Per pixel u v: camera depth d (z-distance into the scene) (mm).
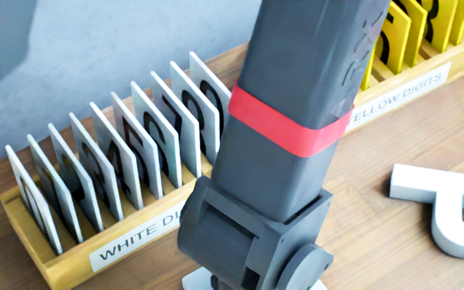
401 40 662
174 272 618
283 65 413
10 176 672
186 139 609
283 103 421
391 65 692
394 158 682
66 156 573
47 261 582
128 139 612
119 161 594
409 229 640
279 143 430
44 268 576
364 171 674
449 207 629
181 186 623
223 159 457
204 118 607
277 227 450
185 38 730
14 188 616
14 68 188
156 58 727
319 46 397
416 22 662
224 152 455
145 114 607
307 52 402
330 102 415
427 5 696
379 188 664
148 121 609
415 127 702
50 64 657
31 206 595
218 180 465
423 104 718
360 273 617
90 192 559
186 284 598
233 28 758
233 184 459
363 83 677
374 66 696
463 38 717
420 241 633
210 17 729
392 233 638
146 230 615
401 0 668
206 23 732
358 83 436
